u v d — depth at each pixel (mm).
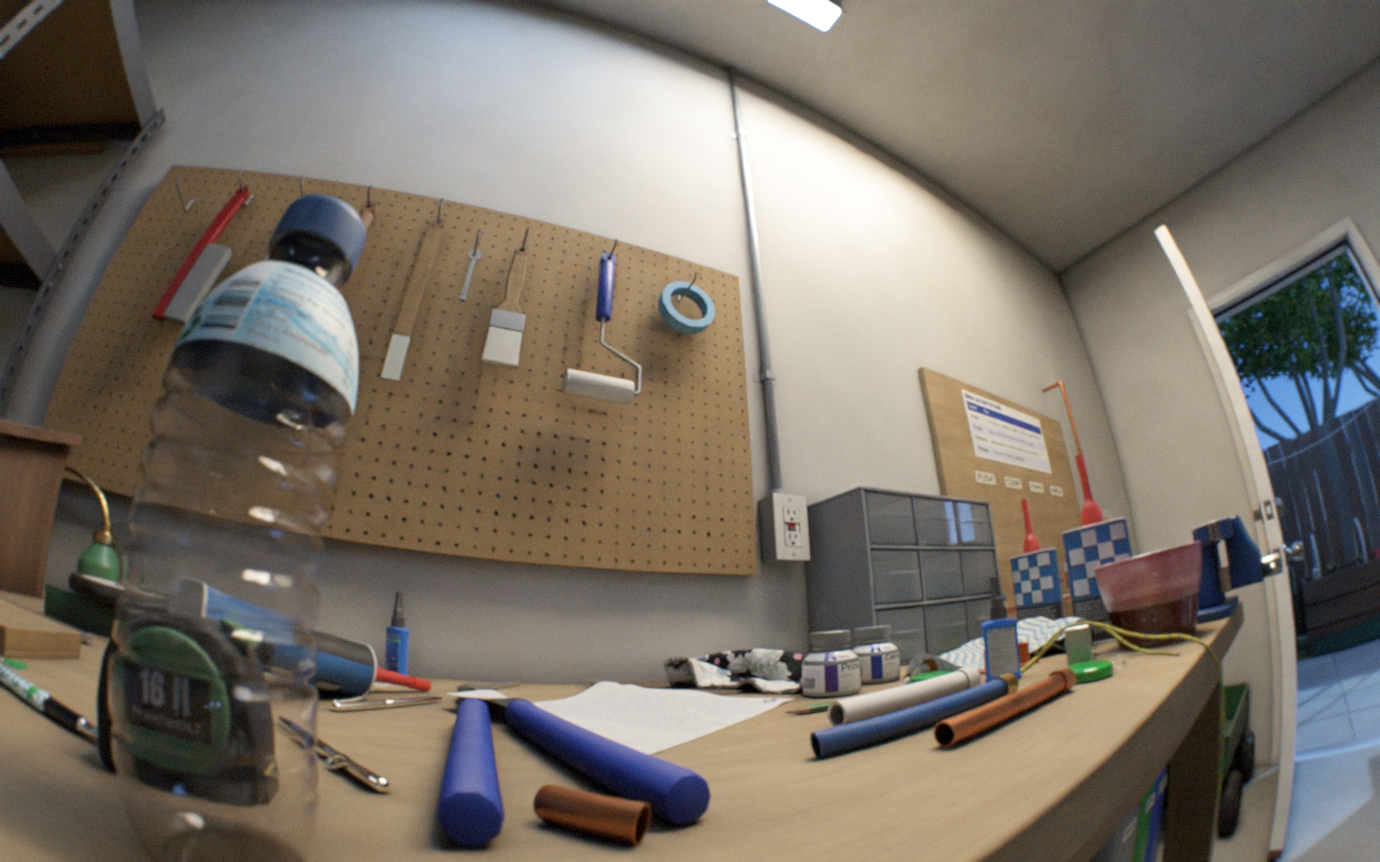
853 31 1288
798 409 1025
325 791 139
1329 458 2094
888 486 1074
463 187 846
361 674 338
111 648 88
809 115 1580
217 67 637
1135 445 1894
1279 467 2581
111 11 239
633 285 911
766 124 1410
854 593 773
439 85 903
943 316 1462
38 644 113
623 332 866
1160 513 1725
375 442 619
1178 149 1399
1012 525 1240
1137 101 1263
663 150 1135
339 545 573
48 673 104
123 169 467
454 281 752
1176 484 1669
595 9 1223
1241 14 688
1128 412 1946
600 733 334
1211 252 1513
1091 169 1657
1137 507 1842
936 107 1536
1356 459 1824
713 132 1261
